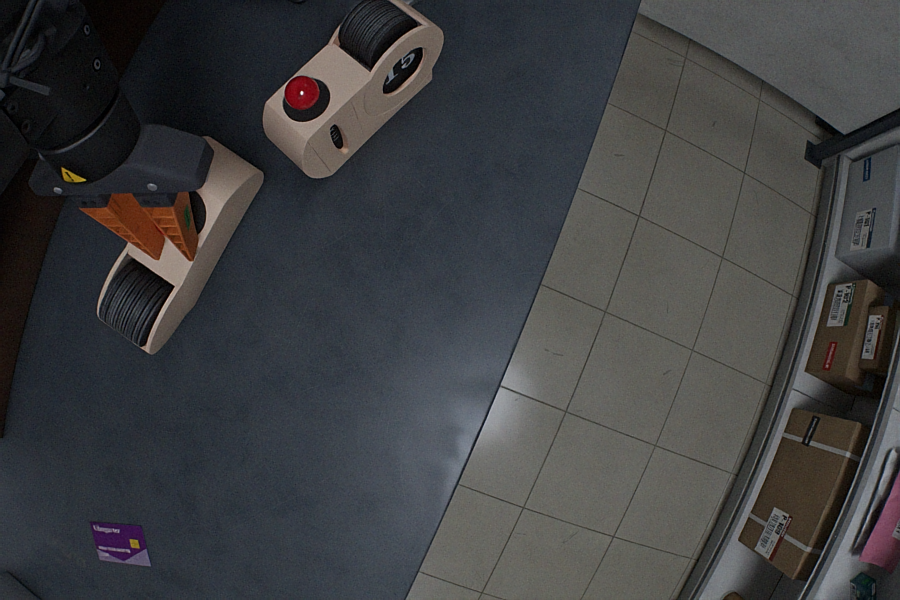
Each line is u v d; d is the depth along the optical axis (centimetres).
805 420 112.9
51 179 21.8
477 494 133.6
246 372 49.0
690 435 134.5
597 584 132.7
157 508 48.3
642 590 132.7
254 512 48.4
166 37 50.3
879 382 103.2
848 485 92.3
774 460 119.3
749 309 135.9
